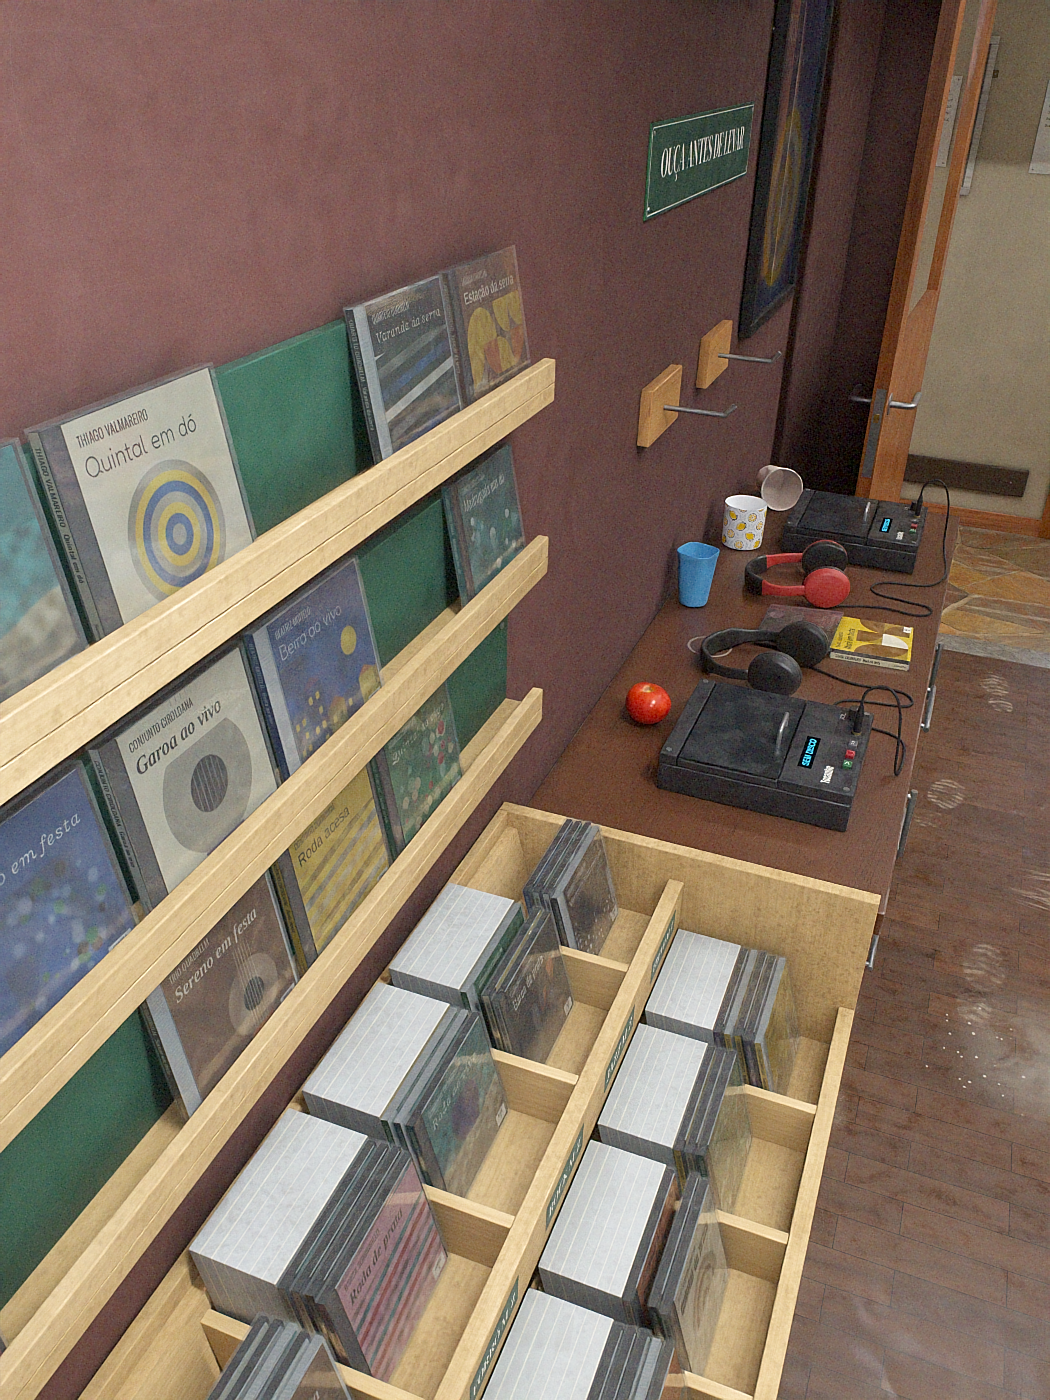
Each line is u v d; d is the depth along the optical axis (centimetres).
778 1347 100.4
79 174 57.3
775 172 213.0
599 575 161.9
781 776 148.7
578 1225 103.3
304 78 73.1
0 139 52.4
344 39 76.3
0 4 50.9
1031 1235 201.2
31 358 56.8
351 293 83.8
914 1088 228.3
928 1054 236.0
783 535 225.3
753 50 183.0
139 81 59.8
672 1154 111.2
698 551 204.4
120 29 57.8
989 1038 240.3
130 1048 75.1
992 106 418.7
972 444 474.6
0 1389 62.5
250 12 66.9
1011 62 410.7
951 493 486.6
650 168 144.0
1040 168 421.9
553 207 117.2
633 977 121.6
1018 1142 218.0
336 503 76.9
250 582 69.1
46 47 53.8
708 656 181.1
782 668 173.0
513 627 132.3
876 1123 220.7
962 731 345.6
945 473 481.5
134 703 61.1
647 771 159.2
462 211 98.0
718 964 132.5
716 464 224.3
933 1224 202.4
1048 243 432.2
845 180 310.0
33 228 55.2
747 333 216.6
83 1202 73.7
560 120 114.1
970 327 454.7
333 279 81.1
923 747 337.2
